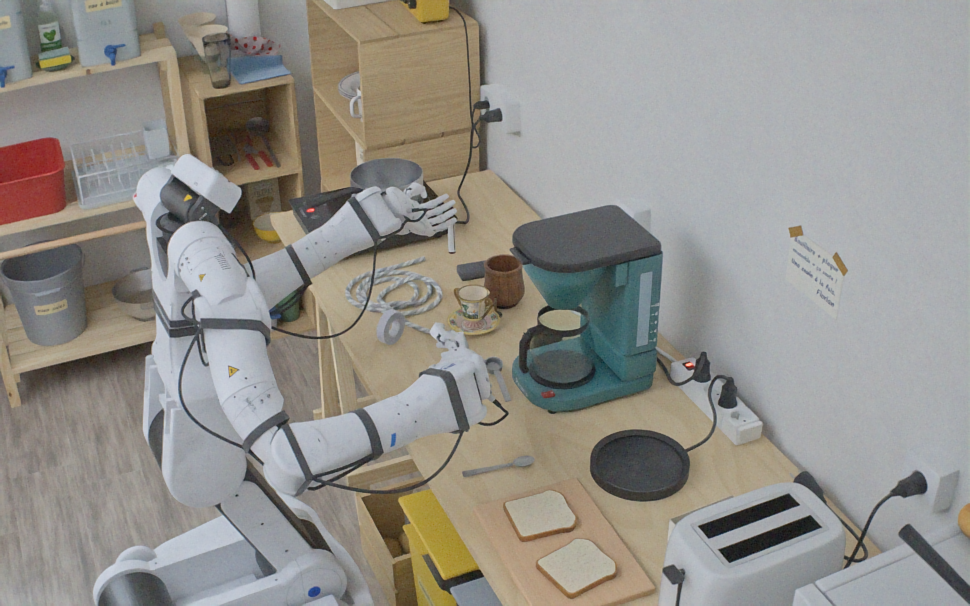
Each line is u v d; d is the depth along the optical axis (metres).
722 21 2.050
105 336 3.700
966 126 1.554
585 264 2.085
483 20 3.063
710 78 2.132
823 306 1.967
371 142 3.060
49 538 3.088
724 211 2.195
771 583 1.642
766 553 1.651
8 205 3.310
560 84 2.724
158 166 3.656
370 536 2.915
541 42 2.766
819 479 2.093
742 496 1.759
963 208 1.598
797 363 2.081
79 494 3.249
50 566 2.994
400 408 1.839
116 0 3.323
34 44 3.515
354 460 1.790
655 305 2.203
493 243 2.833
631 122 2.450
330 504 3.228
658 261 2.153
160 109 3.808
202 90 3.461
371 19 3.056
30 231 3.808
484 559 1.918
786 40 1.891
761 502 1.745
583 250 2.123
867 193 1.792
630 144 2.477
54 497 3.235
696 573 1.644
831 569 1.696
